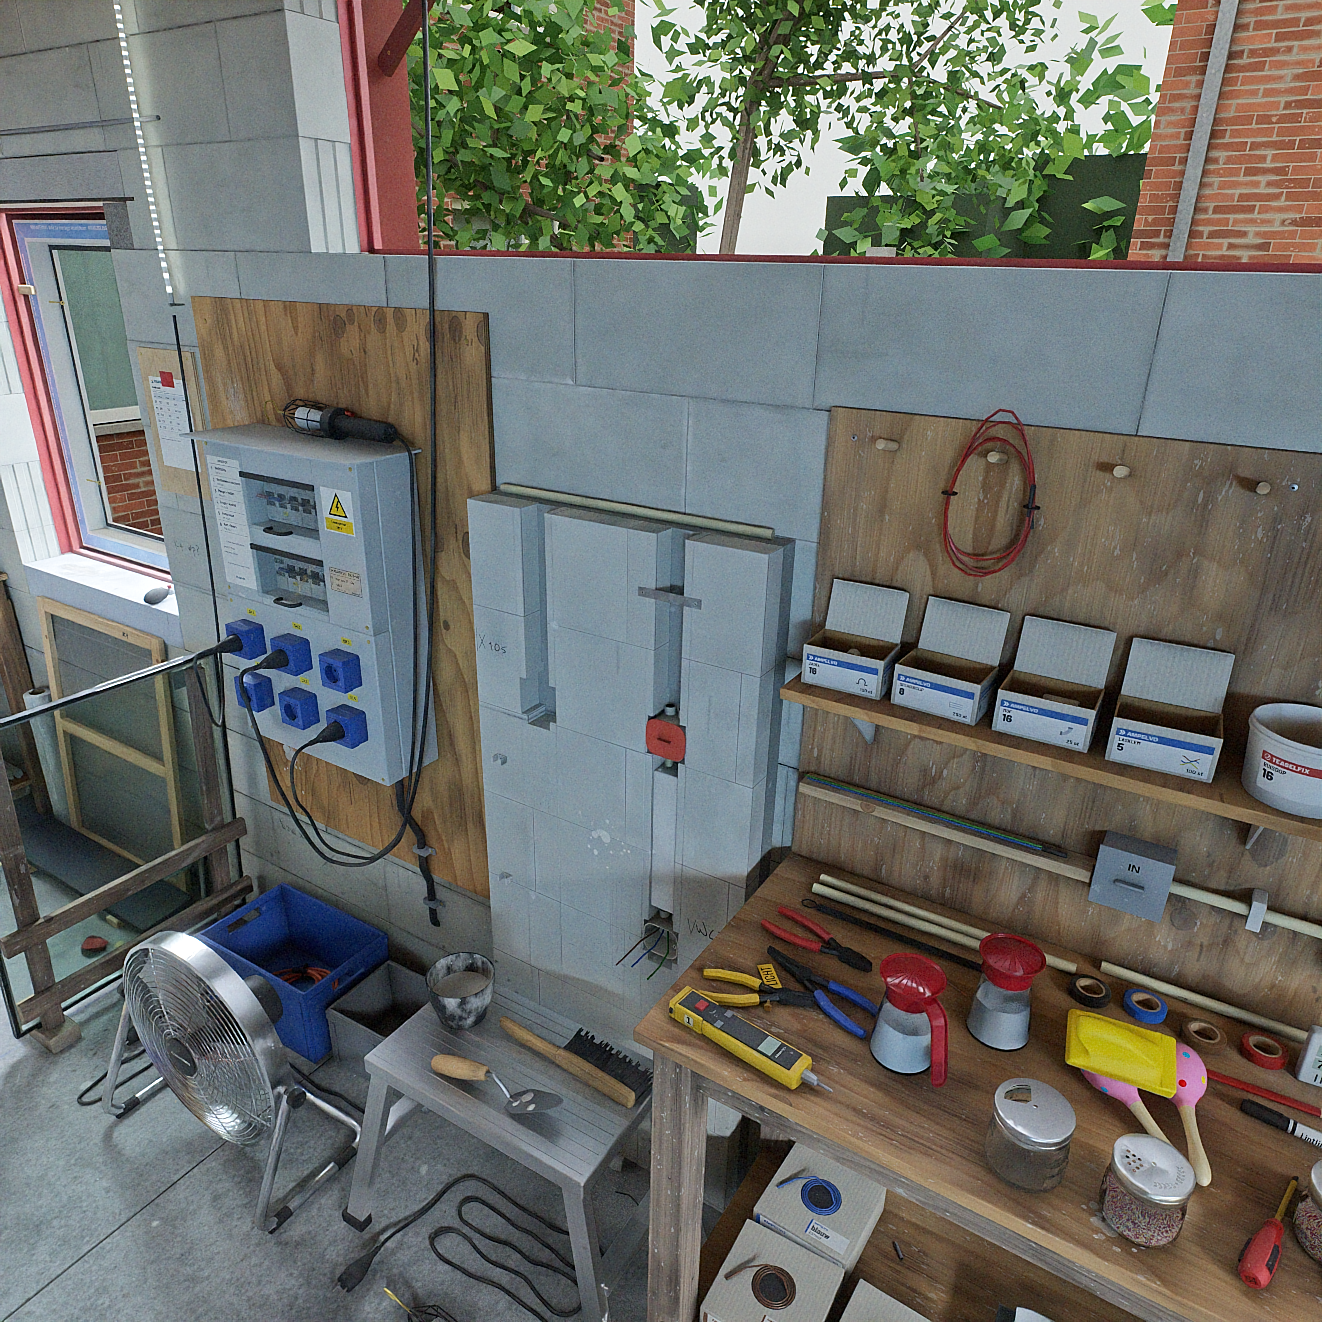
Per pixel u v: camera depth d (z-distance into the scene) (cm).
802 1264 155.0
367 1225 191.0
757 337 141.5
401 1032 178.7
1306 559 111.9
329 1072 227.5
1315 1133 111.7
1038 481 125.1
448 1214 194.3
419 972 246.2
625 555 155.1
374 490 178.1
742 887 164.5
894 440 133.6
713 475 153.0
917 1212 170.7
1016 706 125.0
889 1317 147.4
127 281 219.2
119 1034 209.8
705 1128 136.8
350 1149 205.5
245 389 206.0
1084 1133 113.0
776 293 137.8
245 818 269.1
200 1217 192.7
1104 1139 112.3
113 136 205.5
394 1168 203.9
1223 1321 93.2
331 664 188.6
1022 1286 158.6
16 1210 193.3
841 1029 127.7
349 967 231.9
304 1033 225.9
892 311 129.9
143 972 199.9
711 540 147.5
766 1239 158.8
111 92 201.3
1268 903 126.6
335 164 185.3
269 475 187.2
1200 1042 124.8
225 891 263.8
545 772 181.9
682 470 155.8
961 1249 164.4
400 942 246.5
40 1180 199.6
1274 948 128.0
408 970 236.3
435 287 171.2
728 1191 195.2
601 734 170.8
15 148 226.0
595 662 166.1
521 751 183.6
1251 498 112.9
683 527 154.4
